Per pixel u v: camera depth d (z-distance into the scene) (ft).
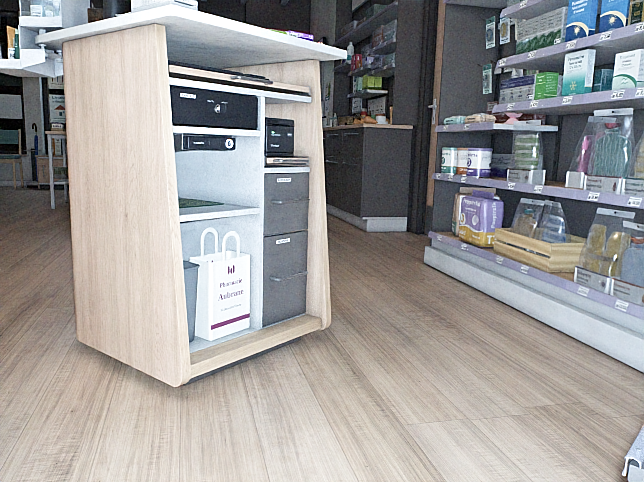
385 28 14.924
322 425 4.501
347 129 15.919
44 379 5.212
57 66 6.168
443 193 10.913
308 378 5.407
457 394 5.147
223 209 5.464
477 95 10.730
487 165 9.411
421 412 4.774
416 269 10.481
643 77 5.970
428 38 13.946
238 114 5.301
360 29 17.103
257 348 5.594
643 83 5.983
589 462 4.073
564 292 7.155
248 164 5.733
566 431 4.519
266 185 5.734
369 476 3.820
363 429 4.456
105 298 5.452
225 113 5.171
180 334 4.742
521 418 4.718
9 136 25.046
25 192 23.263
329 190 18.007
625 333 5.982
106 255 5.347
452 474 3.872
